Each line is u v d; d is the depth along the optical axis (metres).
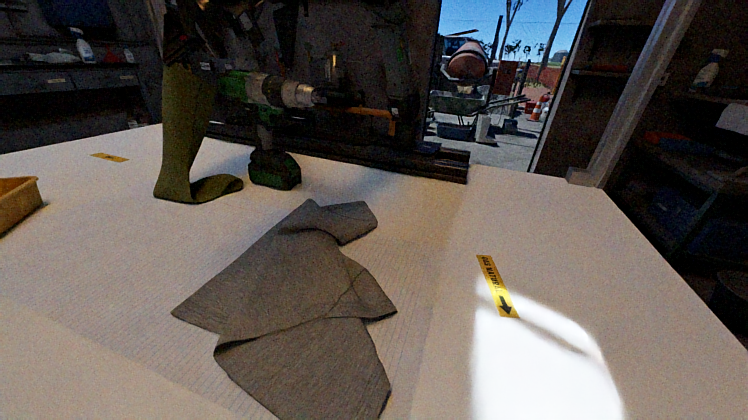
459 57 4.212
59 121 2.258
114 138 0.806
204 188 0.541
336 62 2.210
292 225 0.418
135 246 0.395
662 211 1.733
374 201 0.556
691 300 0.364
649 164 2.107
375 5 0.480
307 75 2.669
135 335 0.277
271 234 0.431
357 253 0.409
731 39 1.674
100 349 0.263
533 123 5.343
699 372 0.277
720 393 0.260
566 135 2.196
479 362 0.273
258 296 0.314
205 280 0.346
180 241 0.411
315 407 0.228
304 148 0.768
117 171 0.611
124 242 0.401
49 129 2.213
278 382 0.244
